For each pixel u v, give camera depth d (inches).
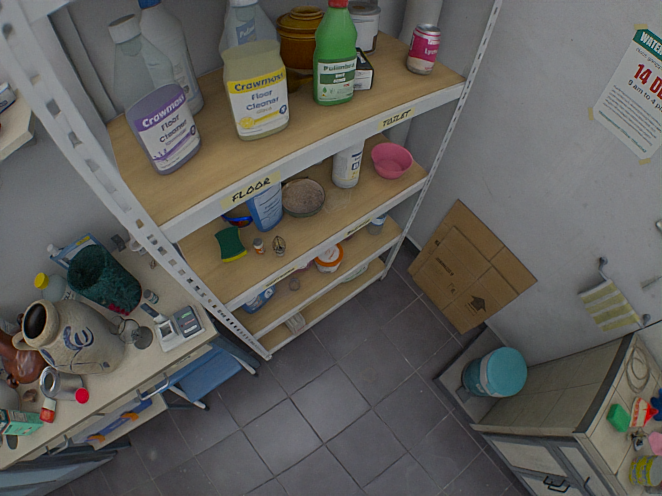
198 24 20.79
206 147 19.19
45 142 18.66
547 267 38.95
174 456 47.37
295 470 47.87
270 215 30.75
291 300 44.40
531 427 33.10
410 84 23.70
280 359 58.58
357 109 21.42
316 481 46.90
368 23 22.91
